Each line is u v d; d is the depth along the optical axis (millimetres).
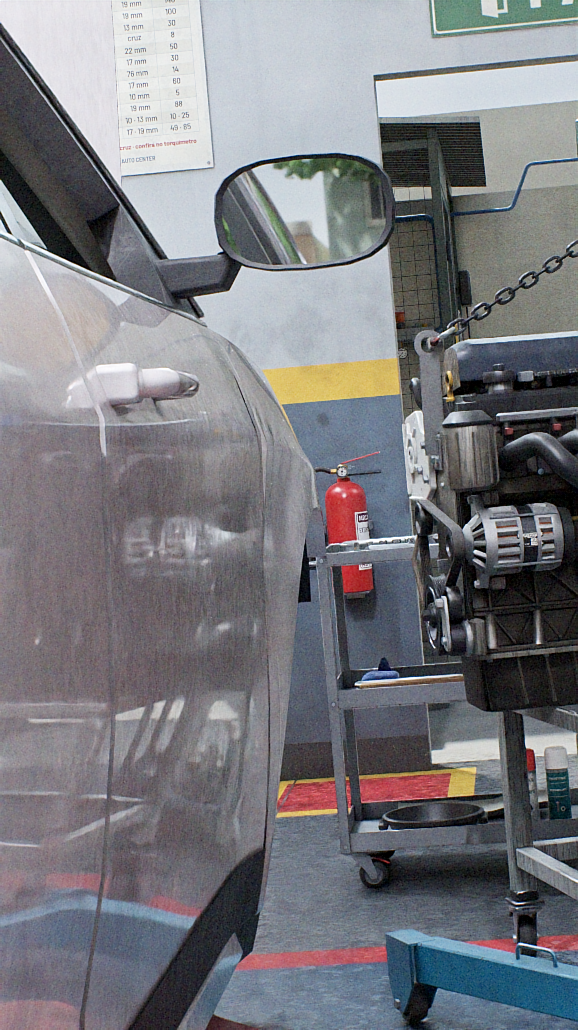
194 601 2242
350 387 7406
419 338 4365
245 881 2775
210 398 2513
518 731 4672
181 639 2150
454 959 4177
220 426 2505
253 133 7401
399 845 5569
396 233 11651
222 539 2474
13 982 1469
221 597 2450
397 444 7399
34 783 1492
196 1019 2438
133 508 1905
